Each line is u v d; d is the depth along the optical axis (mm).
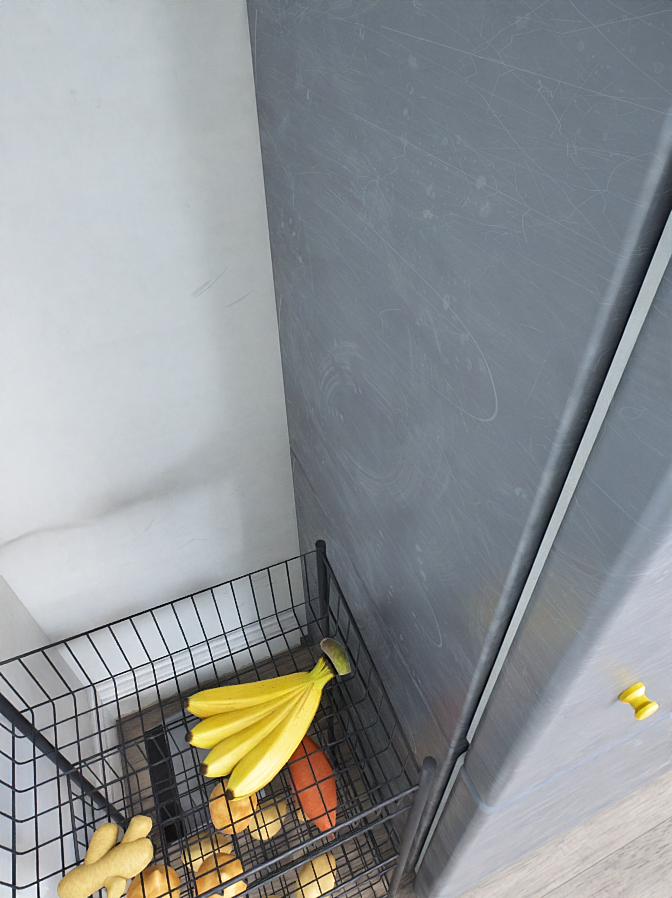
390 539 610
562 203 254
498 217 297
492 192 296
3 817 696
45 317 702
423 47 316
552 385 294
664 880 1102
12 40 530
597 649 340
